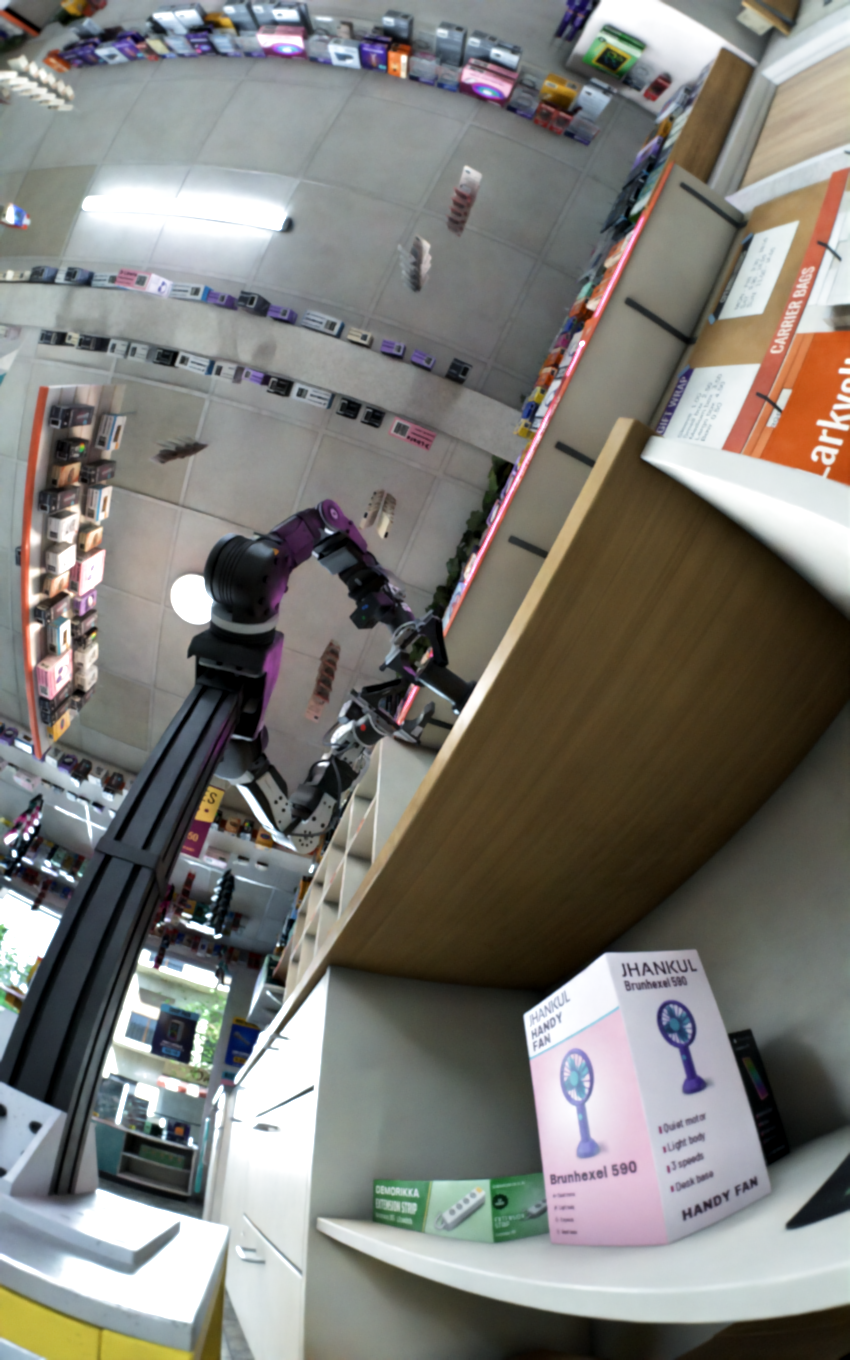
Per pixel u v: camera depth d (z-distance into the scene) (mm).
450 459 2122
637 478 287
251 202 1400
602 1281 72
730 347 710
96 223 1319
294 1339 145
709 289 800
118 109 907
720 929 450
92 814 3431
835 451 391
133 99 887
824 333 396
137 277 1321
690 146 752
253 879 3798
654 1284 55
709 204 658
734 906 447
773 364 570
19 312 1347
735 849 482
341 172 1348
